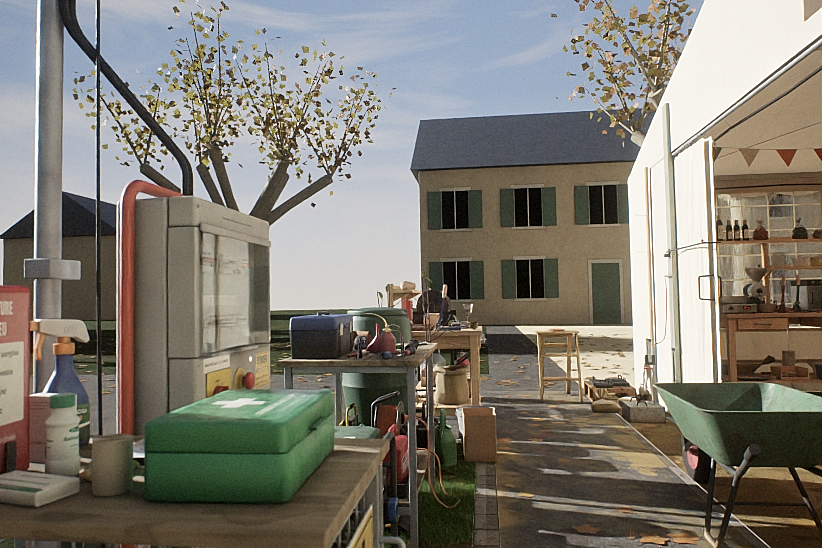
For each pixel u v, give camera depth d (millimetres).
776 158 6066
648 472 3535
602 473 3536
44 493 741
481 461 3838
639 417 4912
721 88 3953
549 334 6307
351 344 2870
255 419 753
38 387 1165
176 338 1229
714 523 2724
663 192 5280
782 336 6316
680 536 2581
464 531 2678
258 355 1561
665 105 5052
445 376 4702
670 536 2582
